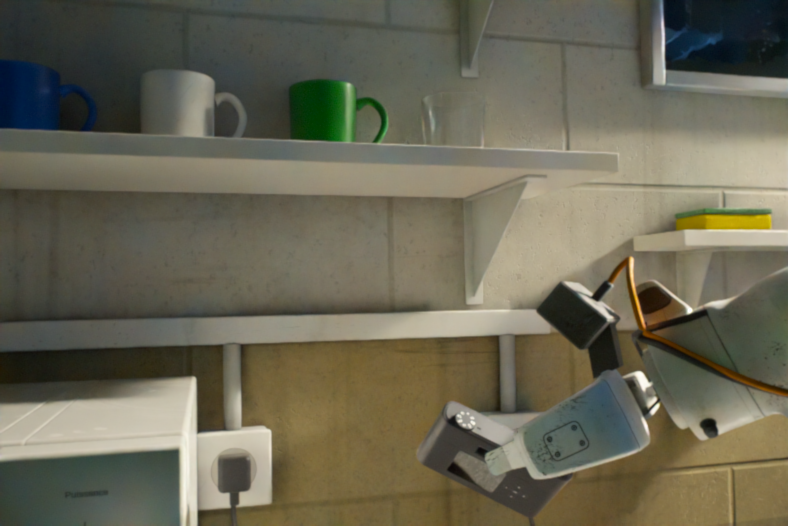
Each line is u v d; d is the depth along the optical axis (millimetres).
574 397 468
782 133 1057
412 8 916
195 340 813
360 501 875
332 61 887
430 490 898
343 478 871
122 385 696
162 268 826
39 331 772
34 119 711
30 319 788
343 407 874
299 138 788
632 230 986
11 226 787
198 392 831
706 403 481
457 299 917
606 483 961
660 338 500
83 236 806
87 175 707
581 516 950
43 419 510
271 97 866
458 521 906
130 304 816
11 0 796
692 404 484
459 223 922
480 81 937
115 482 418
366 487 877
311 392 865
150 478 423
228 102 852
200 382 832
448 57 927
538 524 934
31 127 709
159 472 425
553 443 467
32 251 792
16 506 404
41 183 753
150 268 823
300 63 877
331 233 878
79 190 806
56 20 807
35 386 699
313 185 797
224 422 821
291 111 801
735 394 475
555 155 717
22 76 705
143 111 749
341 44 891
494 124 940
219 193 846
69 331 780
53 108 732
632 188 989
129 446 424
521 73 952
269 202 860
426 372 903
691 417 488
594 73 981
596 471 958
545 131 958
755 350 470
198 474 784
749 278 1033
